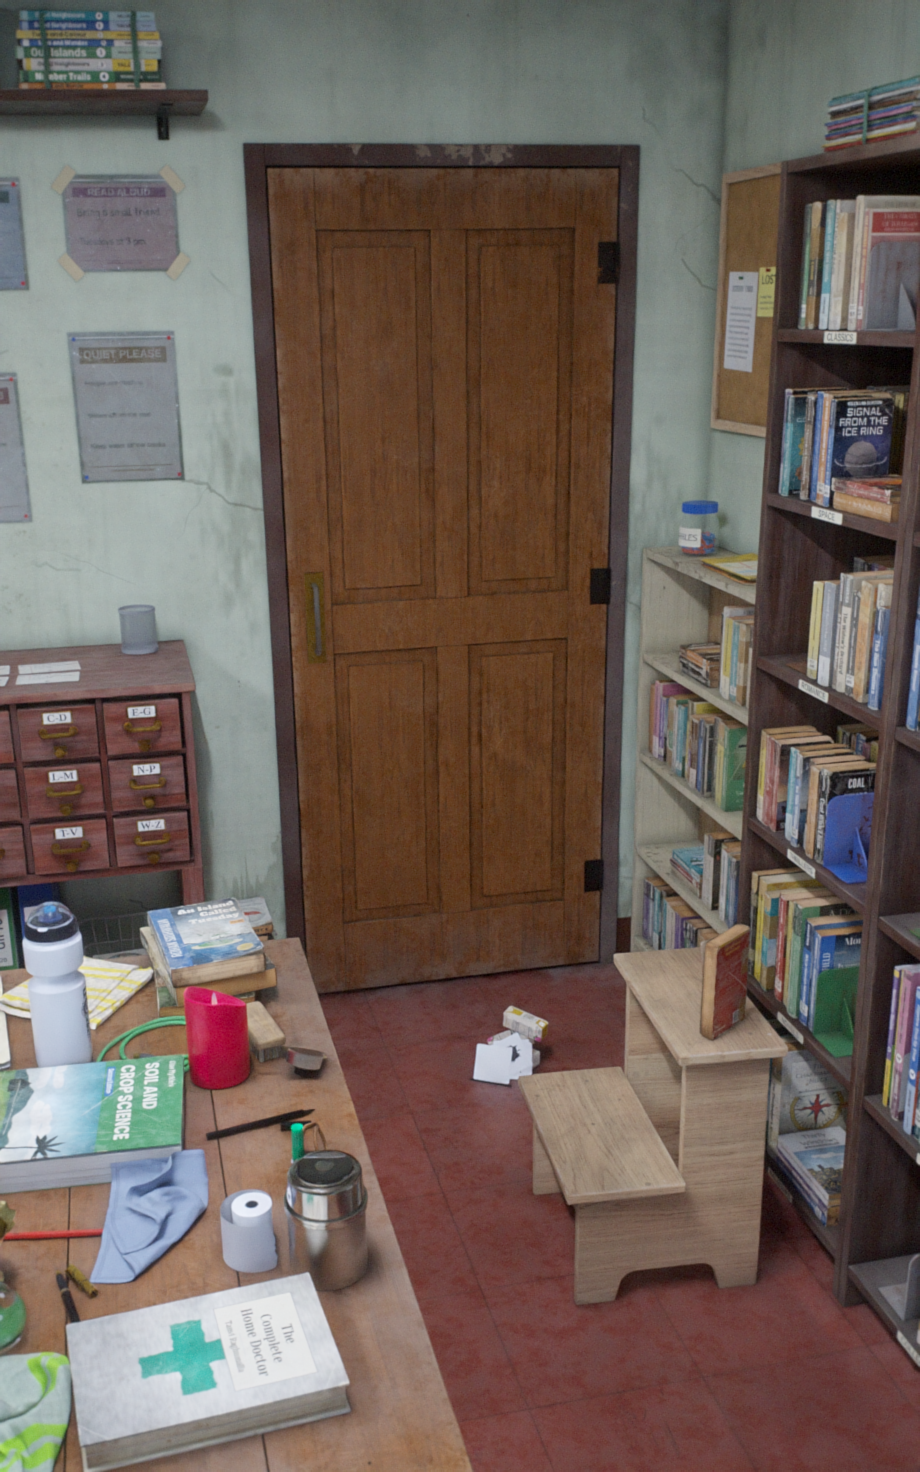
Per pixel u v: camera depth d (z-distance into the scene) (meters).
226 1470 1.236
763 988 2.738
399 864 3.591
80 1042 1.867
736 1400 2.297
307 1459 1.247
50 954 1.812
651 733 3.542
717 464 3.406
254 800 3.457
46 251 2.990
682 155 3.221
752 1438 2.218
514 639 3.472
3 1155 1.630
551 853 3.686
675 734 3.383
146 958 2.213
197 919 2.138
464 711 3.500
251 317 3.120
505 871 3.664
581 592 3.474
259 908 3.453
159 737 2.930
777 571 2.575
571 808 3.647
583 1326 2.470
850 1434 2.220
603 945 3.789
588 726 3.587
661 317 3.322
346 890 3.588
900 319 2.194
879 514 2.194
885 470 2.343
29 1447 1.249
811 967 2.561
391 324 3.186
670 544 3.497
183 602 3.273
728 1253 2.537
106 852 2.980
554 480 3.378
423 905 3.649
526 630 3.472
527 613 3.459
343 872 3.571
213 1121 1.767
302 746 3.434
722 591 3.420
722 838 3.211
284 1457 1.249
